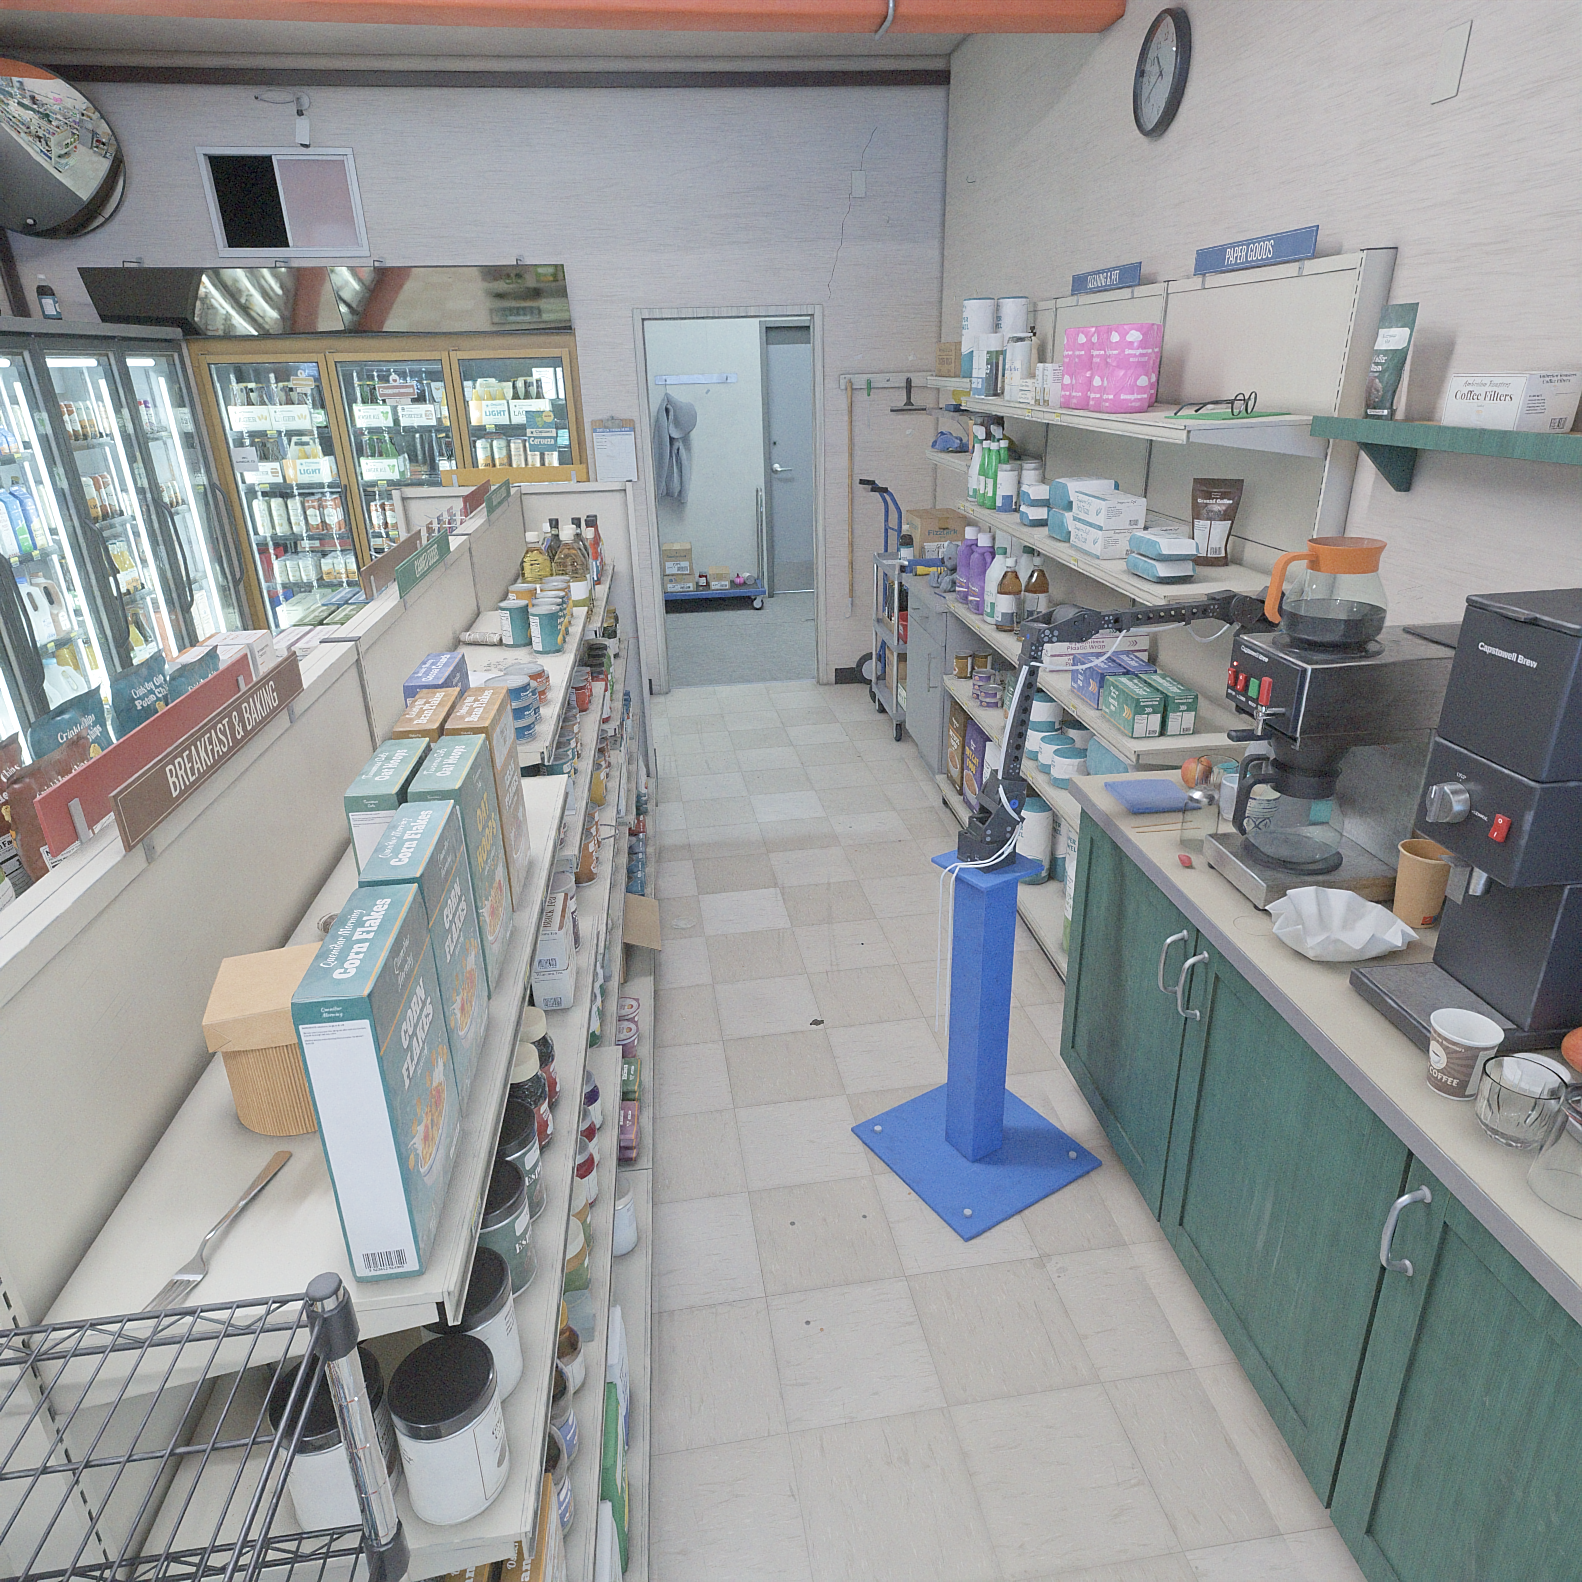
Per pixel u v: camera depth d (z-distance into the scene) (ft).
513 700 6.465
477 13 10.313
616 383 18.413
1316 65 7.976
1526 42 6.135
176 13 10.240
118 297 16.850
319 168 16.827
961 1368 6.822
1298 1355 5.800
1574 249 5.879
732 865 13.582
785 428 27.448
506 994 4.323
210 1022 3.381
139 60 16.082
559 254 17.583
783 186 17.563
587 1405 4.896
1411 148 7.049
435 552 8.245
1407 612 7.310
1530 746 4.407
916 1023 10.282
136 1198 3.334
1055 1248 7.695
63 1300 2.986
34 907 3.179
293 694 5.024
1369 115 7.432
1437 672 5.700
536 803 6.183
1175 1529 5.901
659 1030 10.292
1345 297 7.475
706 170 17.359
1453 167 6.701
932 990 10.804
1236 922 6.117
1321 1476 5.631
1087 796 7.901
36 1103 3.000
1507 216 6.309
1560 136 5.938
